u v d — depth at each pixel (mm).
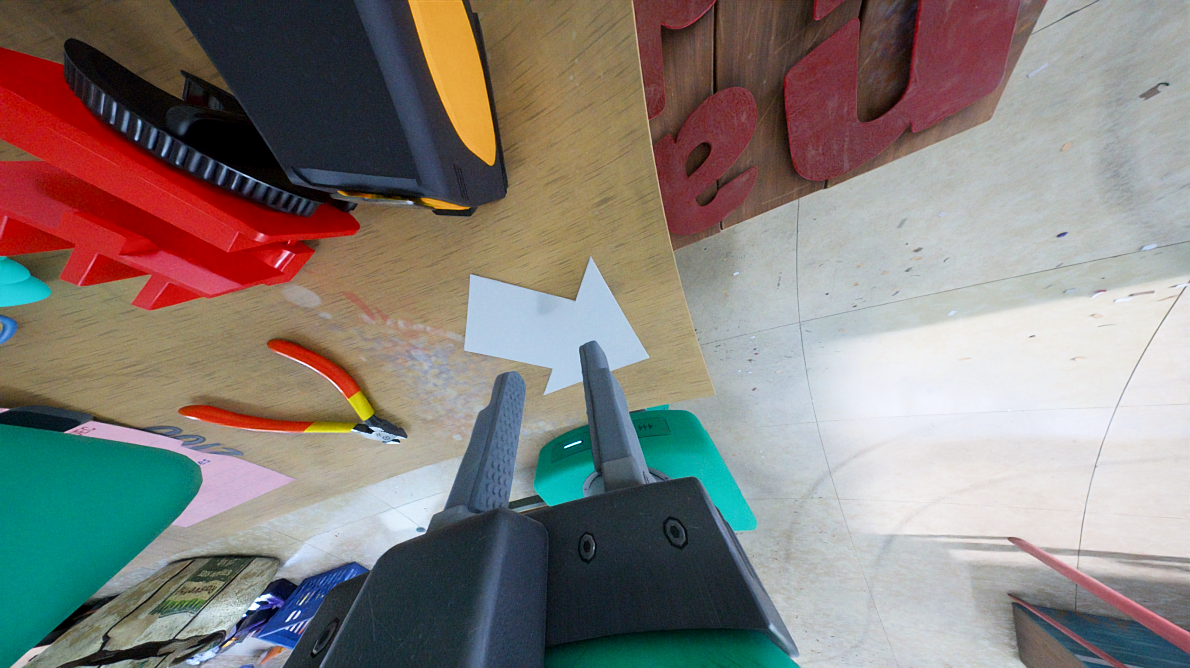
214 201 108
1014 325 995
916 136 435
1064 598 1659
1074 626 1670
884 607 1928
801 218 836
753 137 428
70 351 202
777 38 388
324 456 260
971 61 397
